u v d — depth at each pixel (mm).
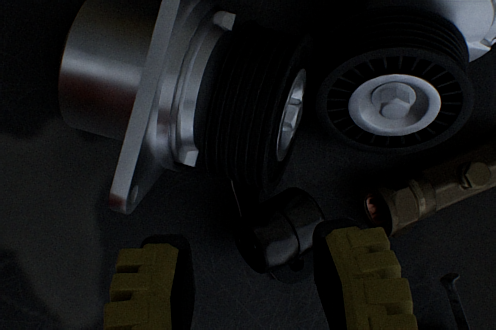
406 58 390
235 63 360
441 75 395
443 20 394
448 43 389
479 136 462
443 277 449
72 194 390
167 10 329
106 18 347
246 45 367
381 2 390
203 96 348
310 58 394
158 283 278
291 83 369
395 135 412
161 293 275
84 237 392
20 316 383
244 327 418
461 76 386
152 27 344
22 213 382
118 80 342
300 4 426
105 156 394
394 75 386
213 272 413
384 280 272
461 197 435
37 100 384
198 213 410
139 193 340
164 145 342
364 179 439
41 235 385
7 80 379
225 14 361
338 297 270
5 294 380
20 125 381
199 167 409
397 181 422
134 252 289
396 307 265
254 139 361
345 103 406
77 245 391
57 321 388
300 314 428
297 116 379
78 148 390
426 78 389
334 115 412
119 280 279
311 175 429
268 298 422
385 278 278
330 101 408
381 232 289
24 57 382
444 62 381
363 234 289
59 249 388
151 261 285
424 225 451
